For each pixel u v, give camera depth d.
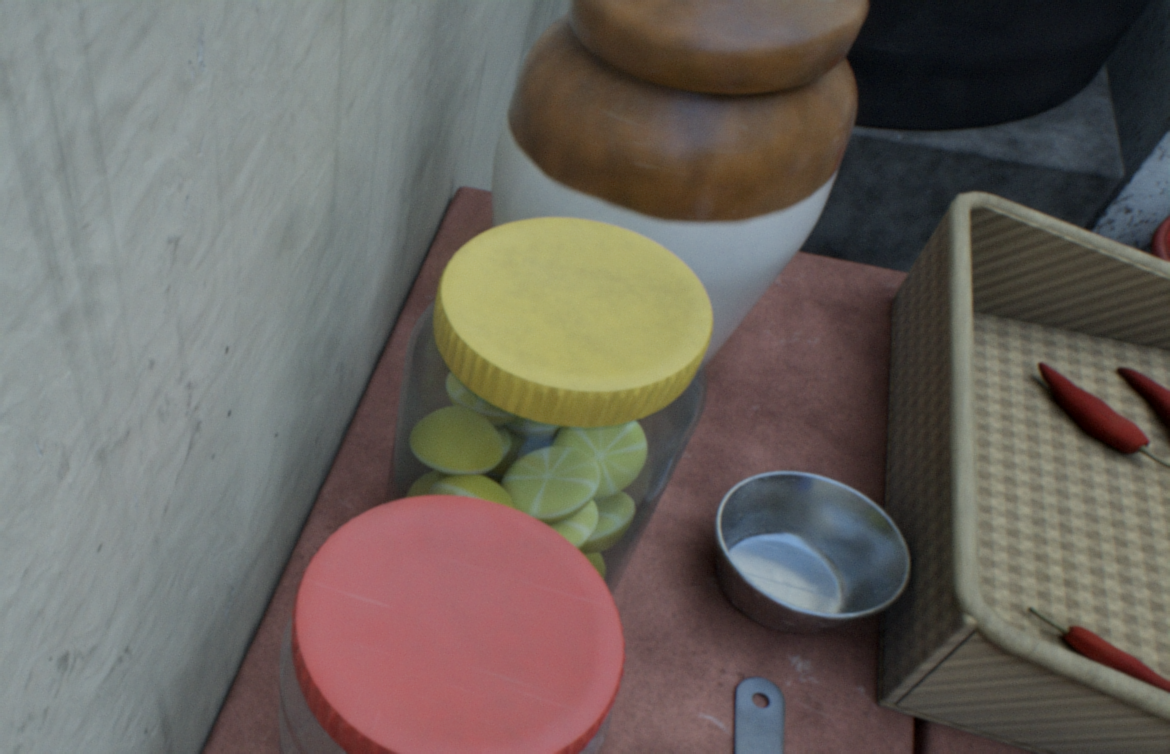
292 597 0.511
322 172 0.383
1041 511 0.517
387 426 0.577
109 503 0.278
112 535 0.287
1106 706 0.408
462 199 0.700
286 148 0.334
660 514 0.532
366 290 0.530
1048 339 0.589
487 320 0.381
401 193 0.544
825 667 0.475
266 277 0.355
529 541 0.332
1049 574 0.495
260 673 0.486
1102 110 1.338
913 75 1.271
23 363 0.211
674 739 0.457
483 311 0.384
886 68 1.274
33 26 0.179
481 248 0.406
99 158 0.216
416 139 0.539
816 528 0.509
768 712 0.460
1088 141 1.299
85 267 0.224
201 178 0.273
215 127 0.271
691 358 0.365
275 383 0.408
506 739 0.290
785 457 0.552
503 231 0.411
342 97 0.379
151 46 0.223
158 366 0.283
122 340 0.255
